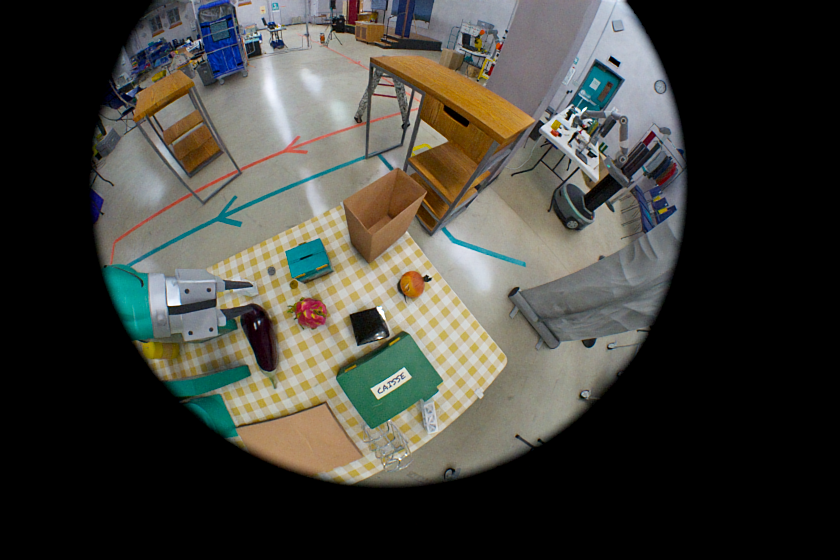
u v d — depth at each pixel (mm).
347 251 537
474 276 1223
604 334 494
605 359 635
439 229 1422
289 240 529
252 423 175
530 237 1486
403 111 2140
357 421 245
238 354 292
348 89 2901
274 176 1570
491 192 1791
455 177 1180
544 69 836
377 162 1847
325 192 1538
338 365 337
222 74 2706
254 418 189
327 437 196
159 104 627
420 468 355
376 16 5320
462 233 1449
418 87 892
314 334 377
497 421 540
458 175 1196
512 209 1680
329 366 332
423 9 6156
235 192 1395
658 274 264
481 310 1064
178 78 853
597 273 565
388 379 282
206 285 147
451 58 4479
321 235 557
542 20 679
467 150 807
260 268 457
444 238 1403
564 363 732
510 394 660
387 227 372
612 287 485
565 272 1260
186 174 1408
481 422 553
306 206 1426
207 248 1039
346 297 453
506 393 670
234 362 274
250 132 1936
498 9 4013
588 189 2171
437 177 1157
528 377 721
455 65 4704
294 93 2664
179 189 1281
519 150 2435
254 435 149
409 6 4772
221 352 278
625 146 935
